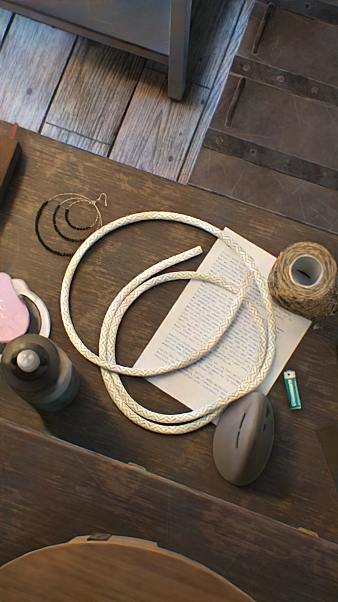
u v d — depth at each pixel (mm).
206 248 1174
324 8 1722
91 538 492
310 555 545
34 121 2229
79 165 1198
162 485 554
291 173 1649
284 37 1713
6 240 1174
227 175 1651
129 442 1117
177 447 1116
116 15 2041
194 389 1132
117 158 2210
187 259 1170
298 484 1107
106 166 1198
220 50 2276
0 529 547
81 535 547
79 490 553
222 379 1135
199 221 1172
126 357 1141
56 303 1156
